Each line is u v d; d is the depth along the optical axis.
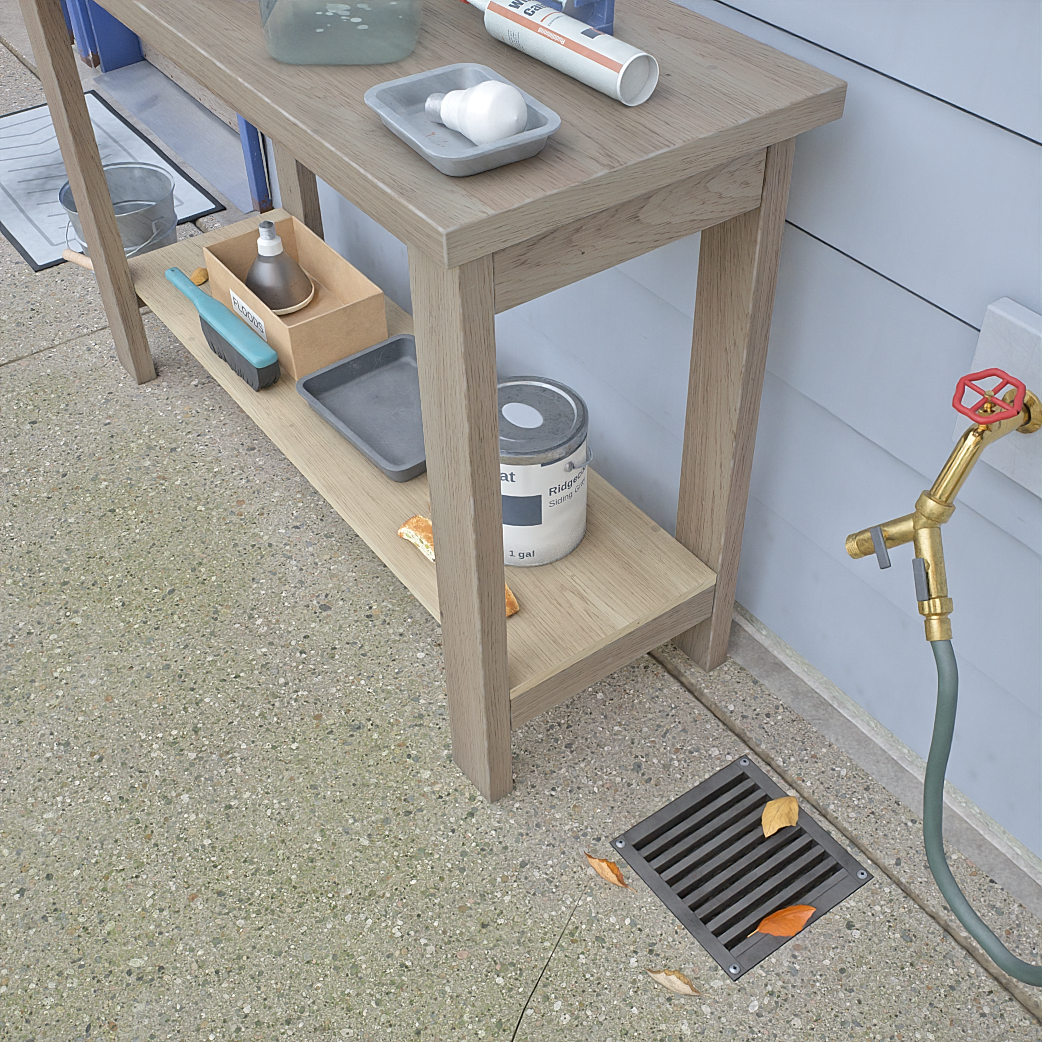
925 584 1.236
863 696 1.710
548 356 2.047
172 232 2.514
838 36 1.284
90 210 2.111
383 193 1.115
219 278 2.121
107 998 1.480
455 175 1.115
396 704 1.792
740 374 1.471
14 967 1.510
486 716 1.545
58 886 1.589
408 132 1.119
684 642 1.836
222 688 1.818
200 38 1.355
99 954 1.521
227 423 2.264
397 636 1.885
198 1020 1.459
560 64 1.249
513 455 1.576
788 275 1.498
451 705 1.627
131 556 2.020
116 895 1.578
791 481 1.652
